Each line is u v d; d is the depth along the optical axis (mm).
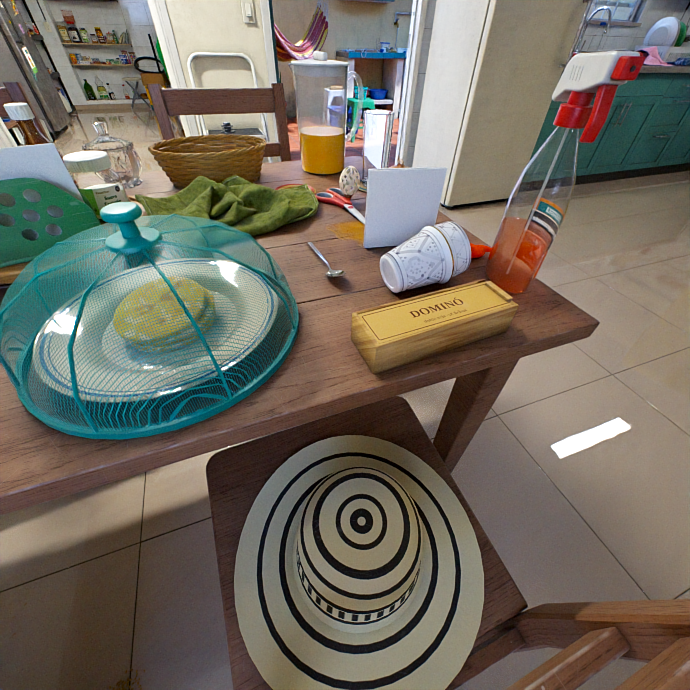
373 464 585
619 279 1926
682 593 827
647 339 1539
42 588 804
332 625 424
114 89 5680
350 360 365
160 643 737
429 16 2318
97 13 5071
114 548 870
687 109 2984
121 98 5775
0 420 299
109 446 283
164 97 957
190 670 707
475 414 597
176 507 948
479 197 2646
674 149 3271
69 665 708
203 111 1007
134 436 288
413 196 510
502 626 468
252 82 2212
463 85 2159
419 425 650
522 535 915
